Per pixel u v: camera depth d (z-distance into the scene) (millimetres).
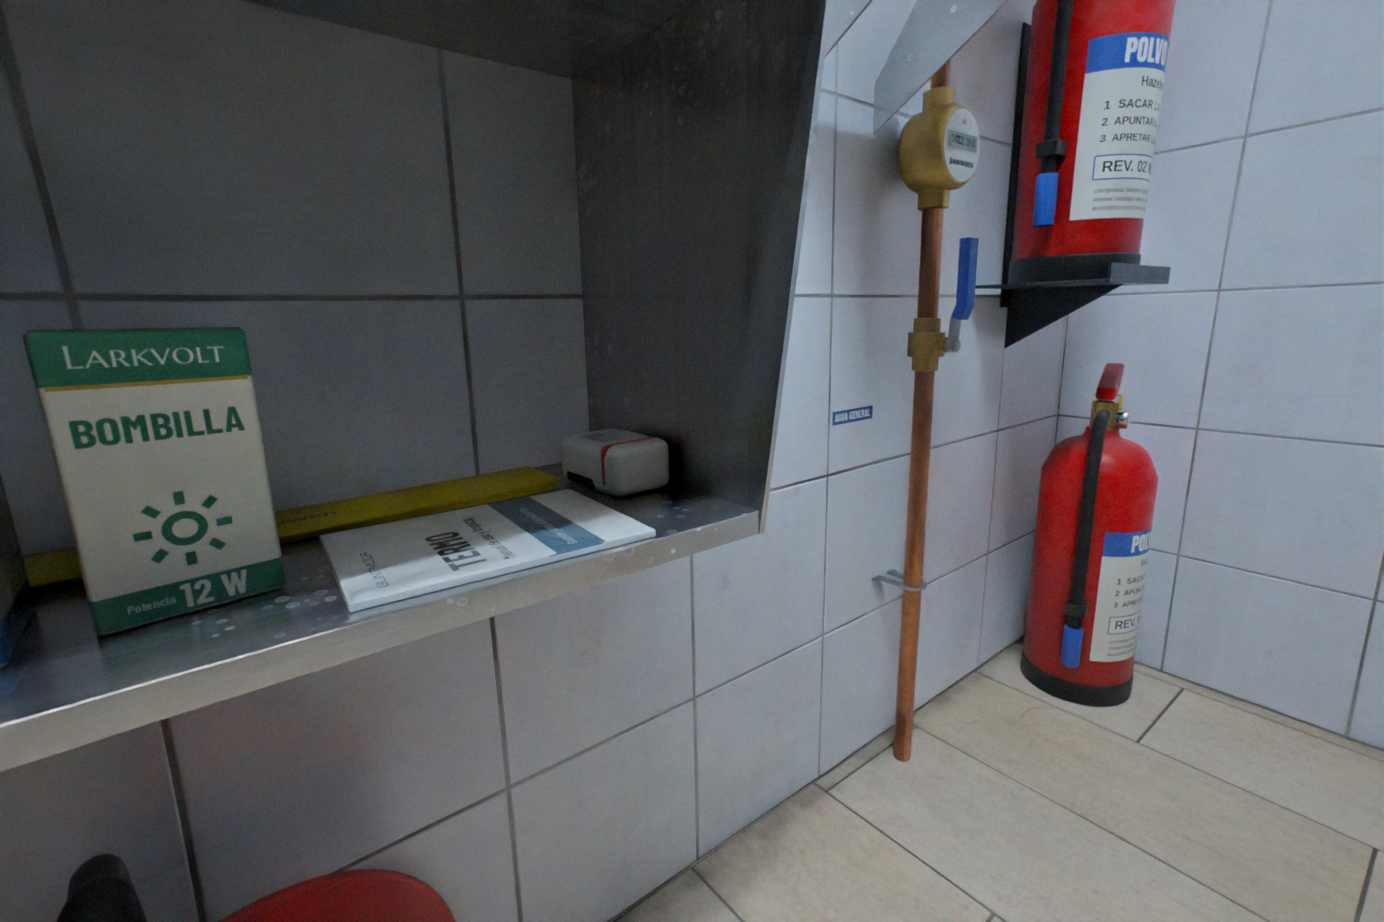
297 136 378
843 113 662
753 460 379
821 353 697
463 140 436
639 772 624
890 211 734
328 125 387
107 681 213
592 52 427
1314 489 866
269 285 380
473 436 472
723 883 669
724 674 678
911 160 678
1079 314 1055
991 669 1054
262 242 375
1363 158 794
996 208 878
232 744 405
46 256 323
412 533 341
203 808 401
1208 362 933
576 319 509
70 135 322
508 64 444
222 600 267
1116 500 885
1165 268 834
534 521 357
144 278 346
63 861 364
